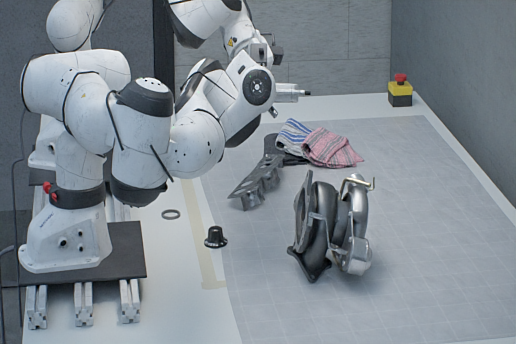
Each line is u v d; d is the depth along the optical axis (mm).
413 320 2539
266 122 3732
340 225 2726
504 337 2467
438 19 4012
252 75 2663
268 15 4670
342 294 2653
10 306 4688
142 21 4619
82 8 3105
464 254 2837
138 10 4606
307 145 3403
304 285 2696
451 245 2885
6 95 4631
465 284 2692
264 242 2910
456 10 3788
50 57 2597
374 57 4763
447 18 3899
